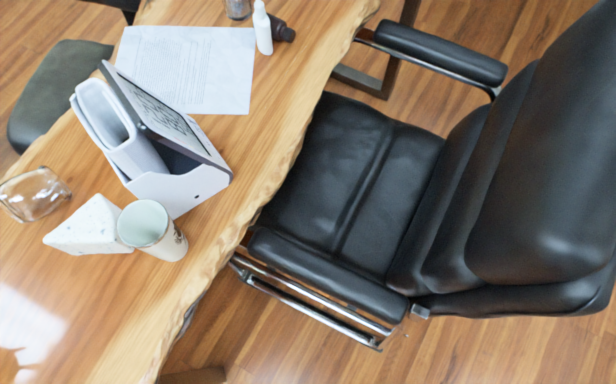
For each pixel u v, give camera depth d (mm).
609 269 392
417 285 659
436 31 1686
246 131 639
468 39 1670
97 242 514
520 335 1270
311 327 1286
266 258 656
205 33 707
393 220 853
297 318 1296
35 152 631
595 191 380
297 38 702
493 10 1720
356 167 894
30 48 1680
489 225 468
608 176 385
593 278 391
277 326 1288
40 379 519
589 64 451
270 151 627
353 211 872
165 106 528
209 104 657
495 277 469
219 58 688
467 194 602
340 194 873
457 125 830
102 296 554
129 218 489
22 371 522
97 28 1713
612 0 484
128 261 570
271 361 1253
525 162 461
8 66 1649
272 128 641
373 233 846
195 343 1274
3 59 1661
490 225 466
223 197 601
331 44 697
